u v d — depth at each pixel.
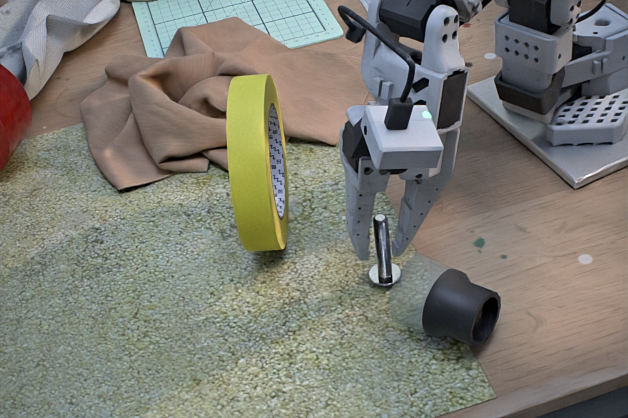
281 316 0.674
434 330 0.619
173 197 0.781
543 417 0.616
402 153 0.532
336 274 0.698
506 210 0.729
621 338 0.626
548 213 0.721
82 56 0.963
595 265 0.677
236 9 0.991
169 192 0.787
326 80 0.878
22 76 0.910
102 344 0.672
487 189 0.749
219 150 0.800
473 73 0.865
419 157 0.536
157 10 1.010
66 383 0.649
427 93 0.583
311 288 0.690
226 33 0.951
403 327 0.654
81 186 0.806
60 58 0.936
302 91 0.864
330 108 0.839
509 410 0.595
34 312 0.702
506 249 0.699
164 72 0.836
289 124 0.809
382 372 0.628
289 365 0.641
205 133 0.792
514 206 0.731
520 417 0.600
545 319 0.646
